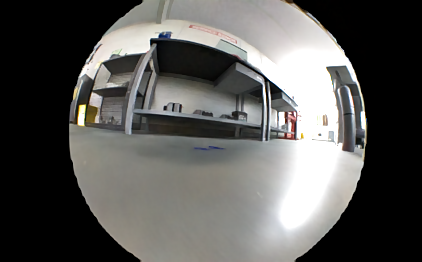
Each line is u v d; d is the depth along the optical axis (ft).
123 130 1.957
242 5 1.701
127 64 2.007
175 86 3.947
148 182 0.308
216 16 3.218
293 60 6.084
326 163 0.489
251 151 1.317
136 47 2.381
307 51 3.565
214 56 2.574
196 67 3.271
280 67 8.343
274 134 7.594
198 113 3.072
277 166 0.666
